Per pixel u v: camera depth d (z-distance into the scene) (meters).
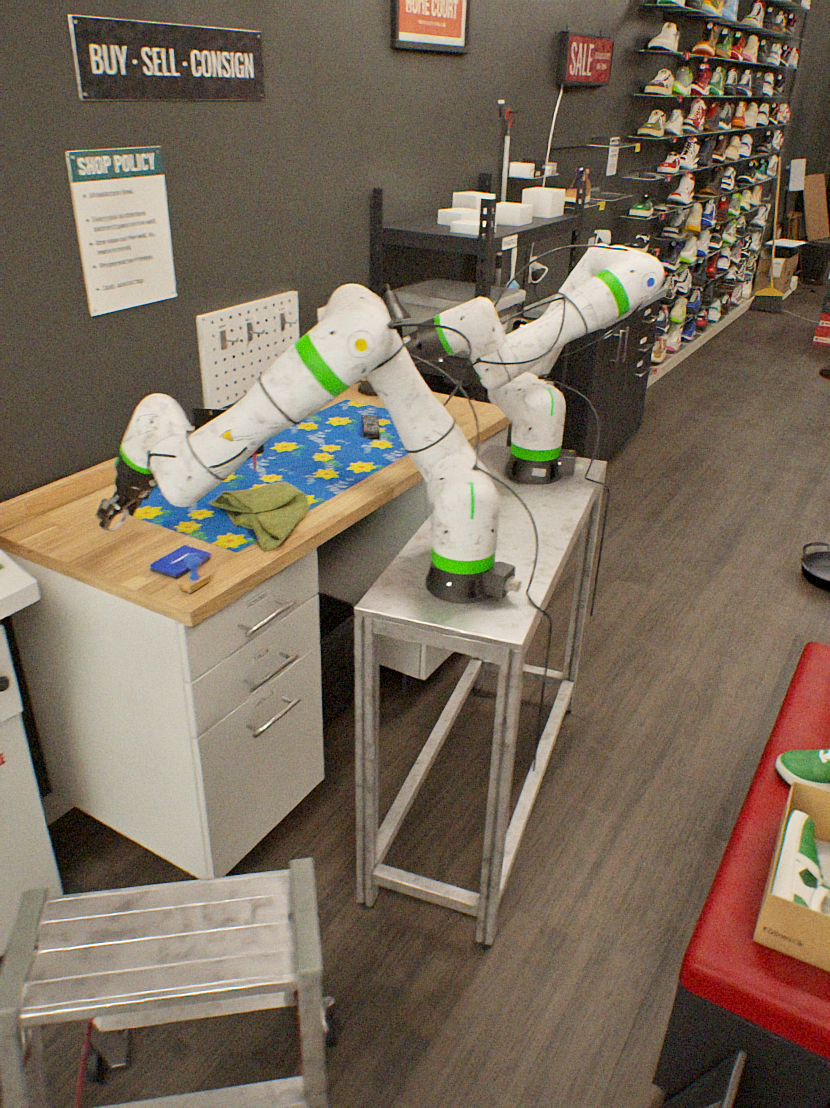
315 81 2.552
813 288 9.349
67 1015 1.148
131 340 2.230
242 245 2.477
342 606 2.782
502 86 3.478
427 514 2.599
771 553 3.958
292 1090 1.283
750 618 3.466
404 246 3.187
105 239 2.076
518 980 2.040
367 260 3.014
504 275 3.947
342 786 2.587
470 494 1.705
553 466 2.356
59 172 1.932
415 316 3.111
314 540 2.050
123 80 2.002
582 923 2.184
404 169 3.056
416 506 2.607
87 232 2.029
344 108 2.695
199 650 1.834
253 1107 1.260
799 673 2.400
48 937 1.243
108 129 2.008
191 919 1.275
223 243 2.412
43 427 2.075
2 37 1.746
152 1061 1.852
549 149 3.993
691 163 5.388
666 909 2.227
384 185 2.980
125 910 1.286
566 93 3.987
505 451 2.558
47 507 2.108
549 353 2.225
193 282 2.357
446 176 3.303
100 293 2.105
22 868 2.027
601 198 4.388
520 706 2.940
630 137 4.814
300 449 2.507
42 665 2.137
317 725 2.351
